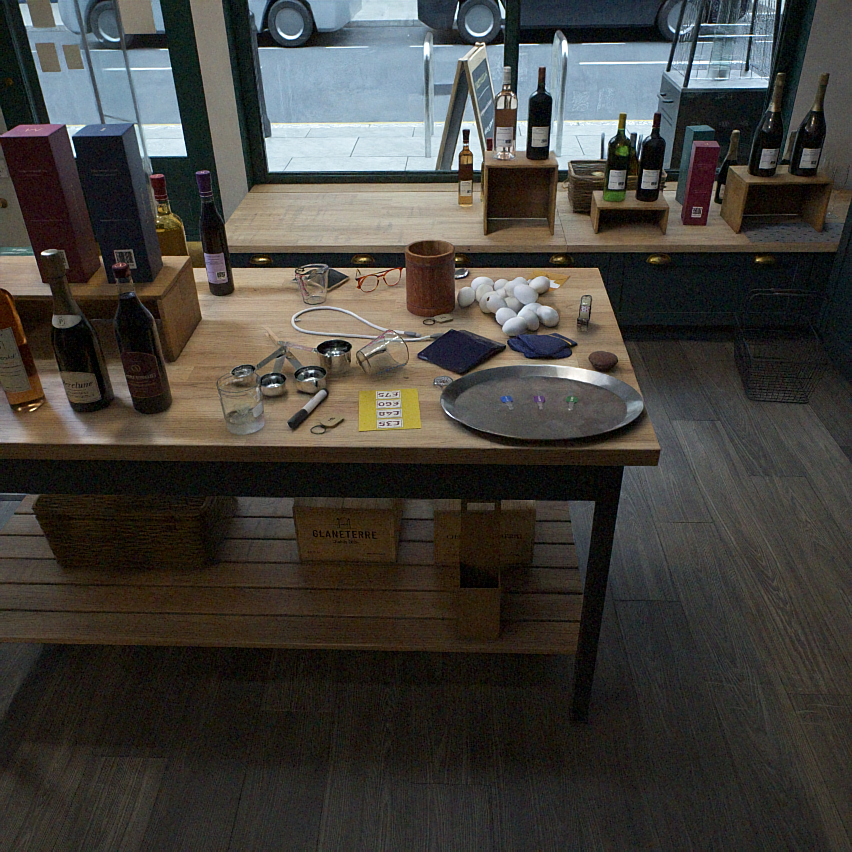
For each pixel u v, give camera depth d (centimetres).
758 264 343.0
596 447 149.4
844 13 354.0
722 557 249.1
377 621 202.0
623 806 182.3
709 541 255.3
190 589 212.6
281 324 194.5
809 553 249.8
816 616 228.4
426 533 229.3
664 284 350.7
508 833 177.6
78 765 193.5
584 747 195.0
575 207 371.6
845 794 183.7
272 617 203.8
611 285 351.2
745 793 184.4
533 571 215.8
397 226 362.2
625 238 344.7
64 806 184.8
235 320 196.8
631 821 179.3
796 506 268.8
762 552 250.6
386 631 199.3
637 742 195.9
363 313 198.7
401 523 233.2
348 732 199.7
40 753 196.4
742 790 185.0
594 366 173.3
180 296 182.7
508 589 210.4
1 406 165.4
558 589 210.1
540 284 203.2
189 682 213.3
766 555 249.5
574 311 197.4
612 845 174.9
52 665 218.9
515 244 341.2
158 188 197.4
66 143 167.9
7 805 185.3
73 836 178.9
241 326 194.0
